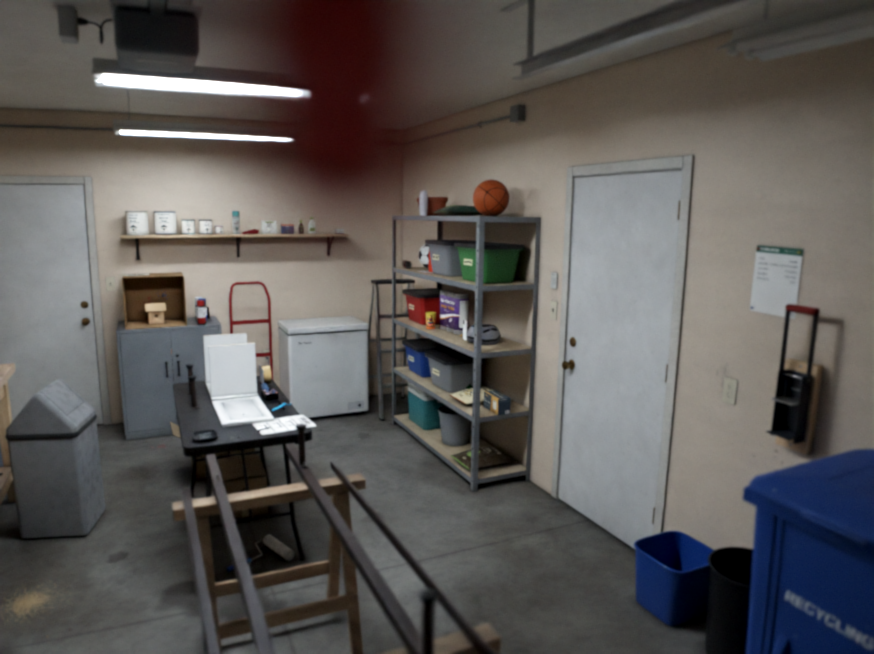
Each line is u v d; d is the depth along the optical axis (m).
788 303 2.466
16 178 4.709
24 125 4.665
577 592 3.010
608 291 3.462
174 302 5.329
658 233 3.090
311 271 5.849
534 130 4.001
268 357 5.807
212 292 5.502
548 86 3.830
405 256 6.132
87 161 4.911
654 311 3.152
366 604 2.899
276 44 0.078
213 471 2.532
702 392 2.901
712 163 2.759
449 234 5.220
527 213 4.142
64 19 2.367
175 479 4.235
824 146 2.279
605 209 3.437
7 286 4.817
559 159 3.784
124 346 4.829
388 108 0.082
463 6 2.420
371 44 0.078
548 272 3.971
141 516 3.695
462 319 4.574
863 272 2.182
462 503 3.962
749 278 2.627
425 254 4.989
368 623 2.759
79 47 2.981
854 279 2.214
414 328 4.874
